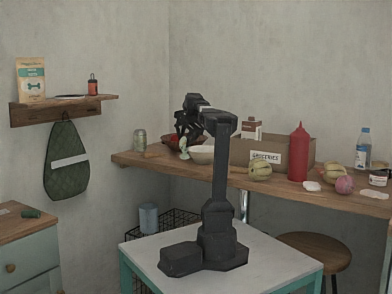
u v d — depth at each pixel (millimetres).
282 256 1207
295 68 1804
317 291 1171
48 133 1597
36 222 1266
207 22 2023
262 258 1194
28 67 1408
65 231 1737
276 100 1886
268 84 1895
